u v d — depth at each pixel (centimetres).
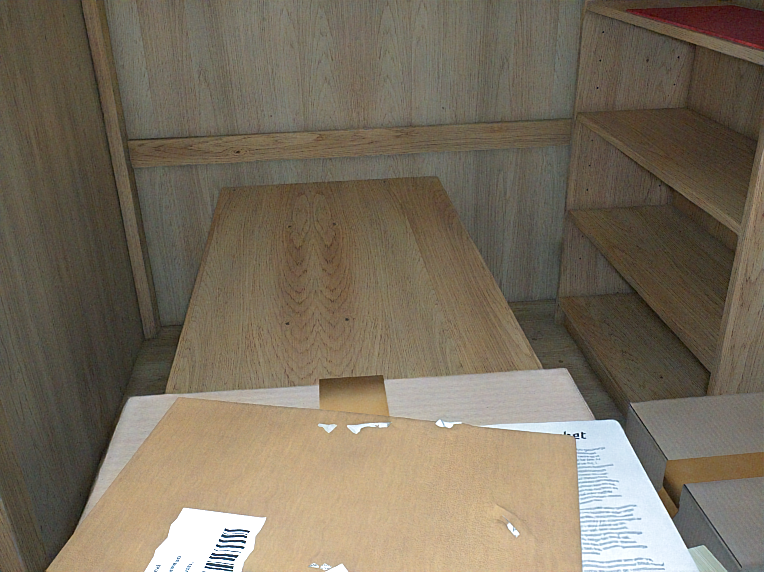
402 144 196.3
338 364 113.0
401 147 196.6
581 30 175.6
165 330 212.1
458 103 195.1
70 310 148.7
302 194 182.7
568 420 51.4
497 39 189.0
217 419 51.6
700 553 56.1
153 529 42.4
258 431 50.2
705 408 112.8
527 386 55.2
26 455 122.5
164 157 191.2
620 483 45.5
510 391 54.7
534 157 203.8
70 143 155.6
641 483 45.5
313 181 200.2
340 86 190.0
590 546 41.1
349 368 111.9
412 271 141.9
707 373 170.5
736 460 101.9
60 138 149.6
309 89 189.6
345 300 131.8
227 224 165.8
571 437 49.2
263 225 164.8
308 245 154.2
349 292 134.5
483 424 51.2
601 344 182.9
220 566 39.8
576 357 194.5
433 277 139.3
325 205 175.4
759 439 106.1
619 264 164.1
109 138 183.0
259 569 39.6
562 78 195.1
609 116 178.9
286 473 46.4
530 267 218.5
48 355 135.2
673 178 136.9
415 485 45.2
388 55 187.9
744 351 123.6
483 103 195.8
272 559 40.2
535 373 56.7
